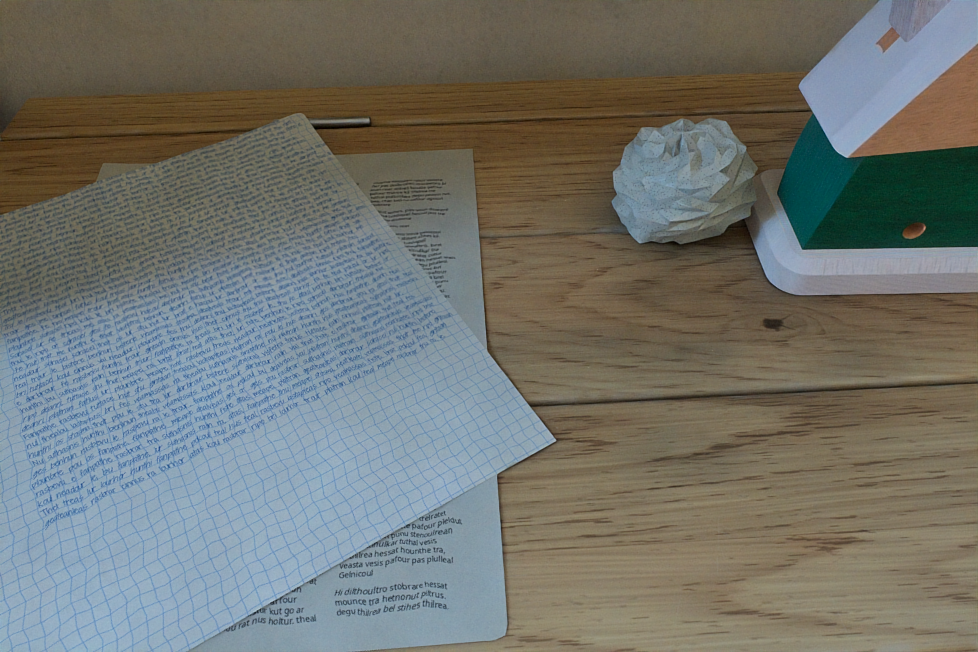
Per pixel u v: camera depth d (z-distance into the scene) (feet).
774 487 0.868
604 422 0.931
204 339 1.019
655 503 0.854
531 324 1.046
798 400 0.955
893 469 0.885
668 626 0.758
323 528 0.826
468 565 0.799
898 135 0.901
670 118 1.413
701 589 0.785
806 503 0.854
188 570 0.793
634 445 0.908
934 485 0.871
